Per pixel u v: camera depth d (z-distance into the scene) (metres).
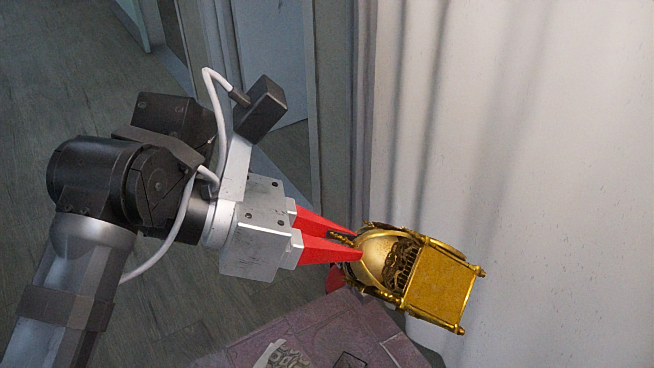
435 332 0.861
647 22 0.388
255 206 0.446
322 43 1.455
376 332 0.924
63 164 0.346
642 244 0.446
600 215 0.484
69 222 0.331
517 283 0.613
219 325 1.836
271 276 0.449
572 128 0.471
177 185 0.391
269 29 2.446
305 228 0.501
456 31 0.552
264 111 0.393
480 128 0.593
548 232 0.546
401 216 0.812
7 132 2.847
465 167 0.637
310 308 0.968
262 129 0.401
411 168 0.746
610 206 0.470
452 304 0.532
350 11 0.651
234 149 0.414
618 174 0.452
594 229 0.496
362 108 0.728
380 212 0.889
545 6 0.453
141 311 1.890
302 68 2.680
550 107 0.482
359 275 0.510
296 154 2.630
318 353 0.894
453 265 0.531
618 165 0.450
